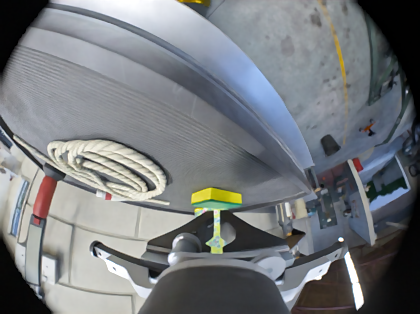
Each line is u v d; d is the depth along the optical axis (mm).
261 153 85
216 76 92
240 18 493
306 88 862
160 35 63
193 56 79
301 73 753
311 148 1690
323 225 4041
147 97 61
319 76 717
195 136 90
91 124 75
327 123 1178
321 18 301
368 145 1406
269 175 152
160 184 152
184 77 50
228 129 66
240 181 169
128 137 91
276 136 152
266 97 108
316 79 753
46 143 91
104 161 114
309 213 1435
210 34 64
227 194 205
